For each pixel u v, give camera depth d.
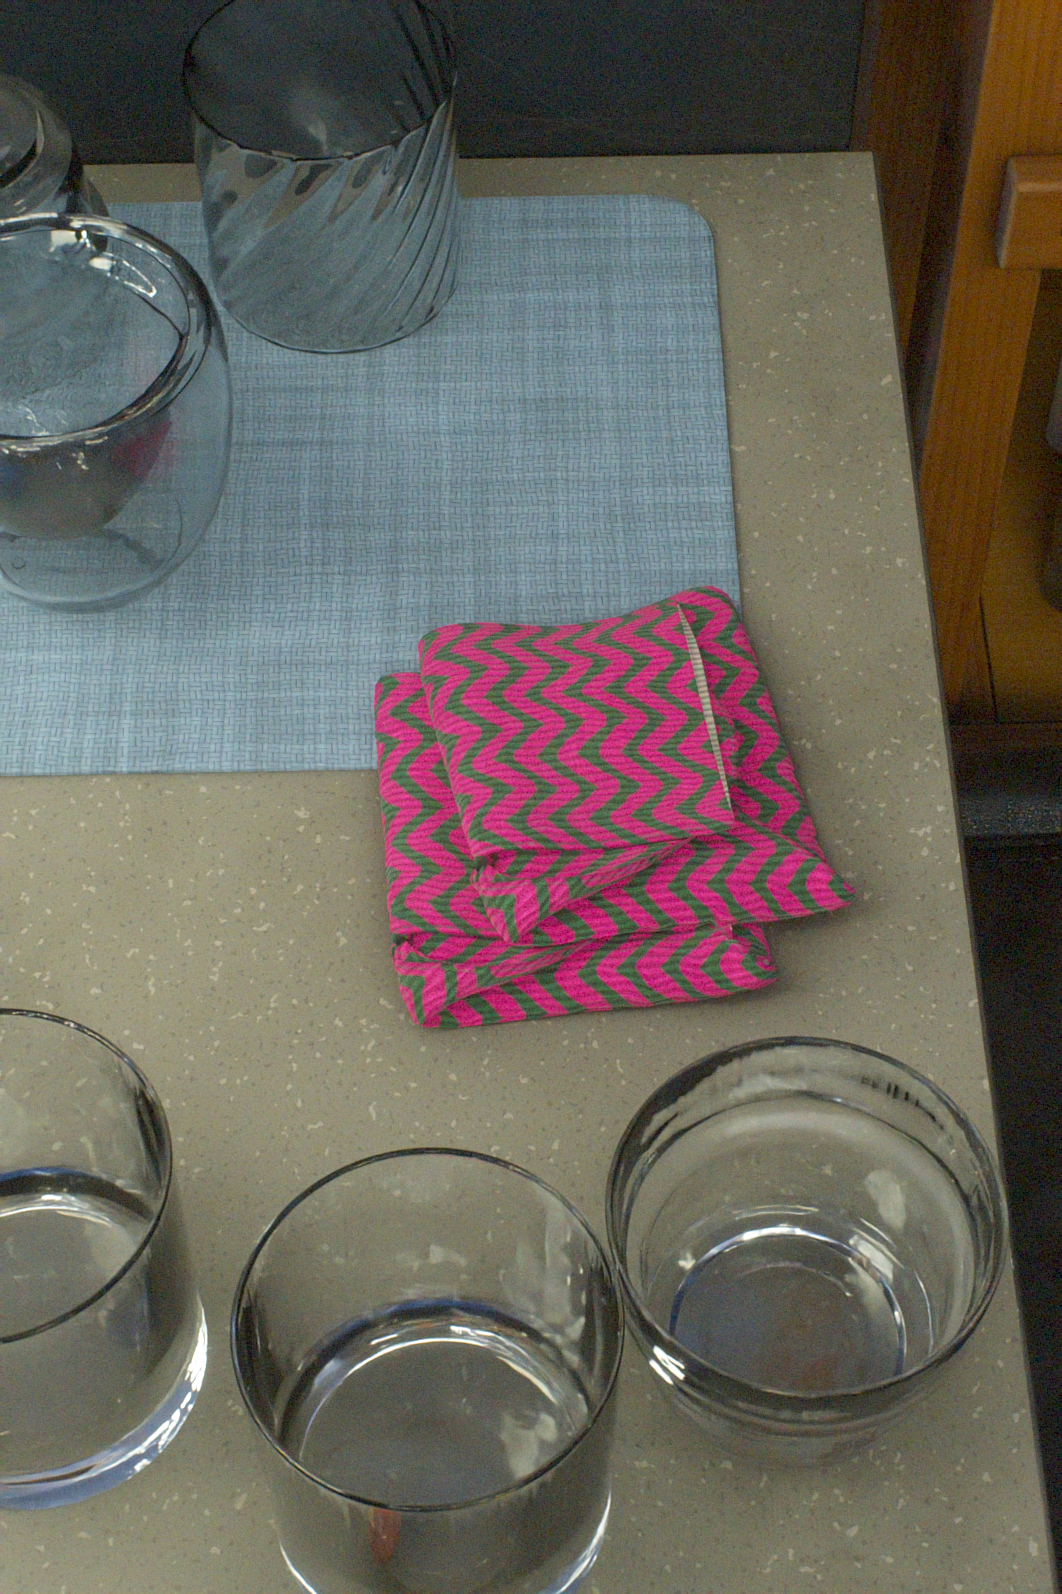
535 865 0.747
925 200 1.413
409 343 0.891
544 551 0.841
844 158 0.940
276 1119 0.734
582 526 0.847
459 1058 0.744
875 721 0.806
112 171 0.939
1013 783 1.141
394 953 0.749
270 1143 0.730
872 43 1.352
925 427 1.199
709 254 0.912
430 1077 0.741
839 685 0.814
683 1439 0.683
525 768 0.763
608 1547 0.668
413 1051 0.745
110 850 0.783
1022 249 1.087
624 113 0.928
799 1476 0.677
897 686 0.813
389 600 0.831
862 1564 0.665
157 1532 0.671
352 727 0.804
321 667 0.817
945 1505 0.673
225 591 0.833
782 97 0.924
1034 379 1.492
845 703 0.810
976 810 1.137
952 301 1.135
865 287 0.905
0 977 0.759
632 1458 0.680
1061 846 1.136
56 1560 0.667
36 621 0.827
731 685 0.798
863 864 0.778
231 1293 0.706
